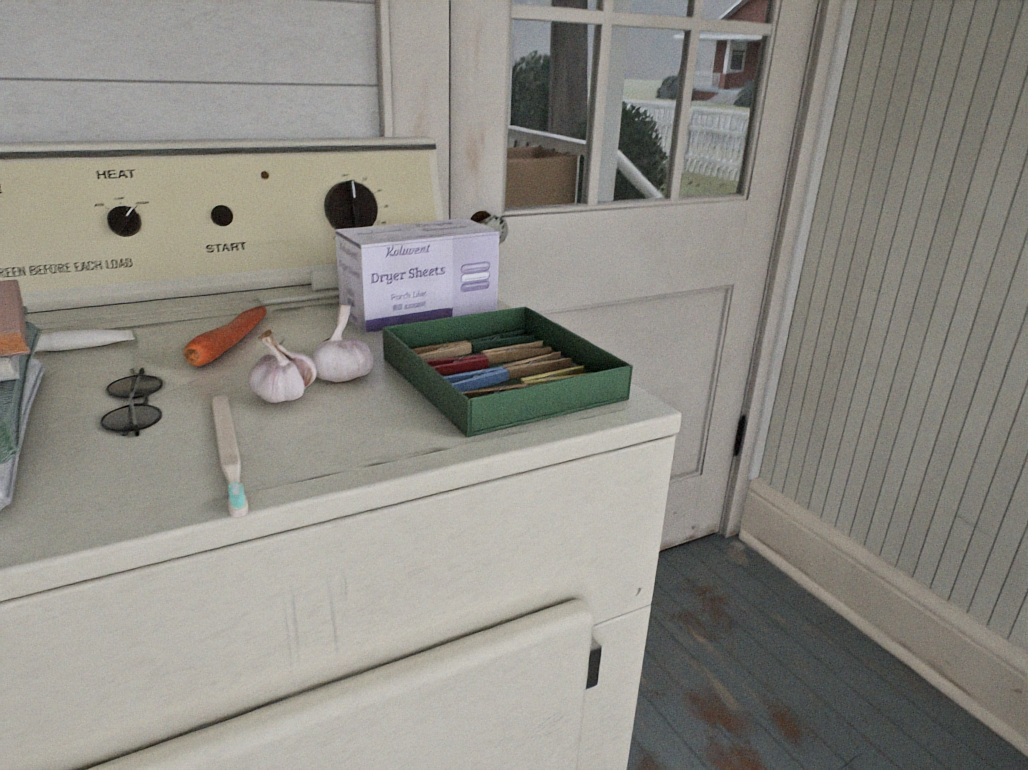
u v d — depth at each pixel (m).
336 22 1.087
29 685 0.467
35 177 0.827
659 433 0.657
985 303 1.385
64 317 0.825
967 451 1.464
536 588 0.659
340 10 1.083
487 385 0.689
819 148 1.617
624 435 0.637
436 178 1.047
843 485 1.745
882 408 1.617
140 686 0.506
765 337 1.794
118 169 0.864
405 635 0.605
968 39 1.332
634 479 0.665
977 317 1.402
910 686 1.578
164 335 0.786
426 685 0.591
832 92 1.571
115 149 0.859
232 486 0.497
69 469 0.537
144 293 0.885
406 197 1.029
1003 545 1.432
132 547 0.464
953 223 1.412
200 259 0.914
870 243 1.575
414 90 1.161
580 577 0.682
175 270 0.902
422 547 0.577
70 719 0.490
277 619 0.538
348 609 0.566
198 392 0.662
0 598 0.437
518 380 0.704
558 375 0.701
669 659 1.622
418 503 0.559
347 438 0.595
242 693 0.549
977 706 1.512
